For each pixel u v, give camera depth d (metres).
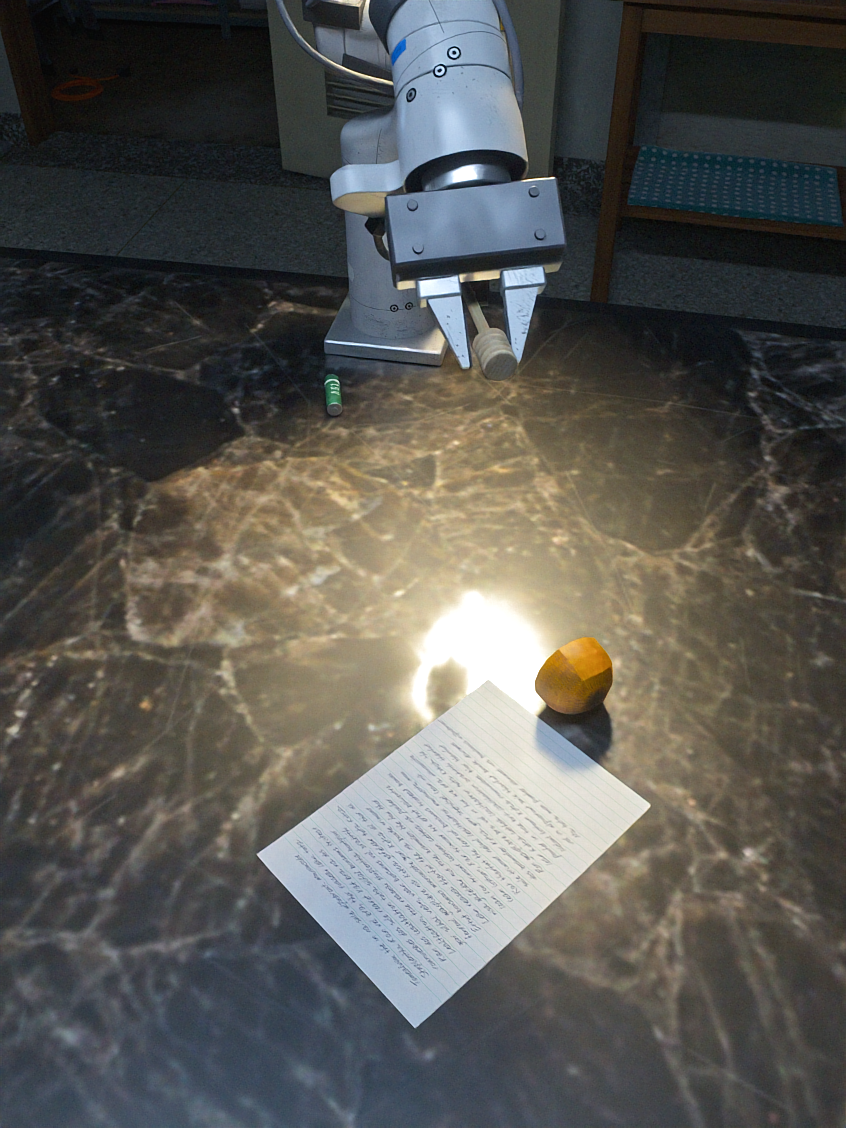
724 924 0.617
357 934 0.615
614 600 0.810
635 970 0.598
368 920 0.621
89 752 0.710
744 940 0.610
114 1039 0.571
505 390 1.013
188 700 0.743
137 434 0.967
